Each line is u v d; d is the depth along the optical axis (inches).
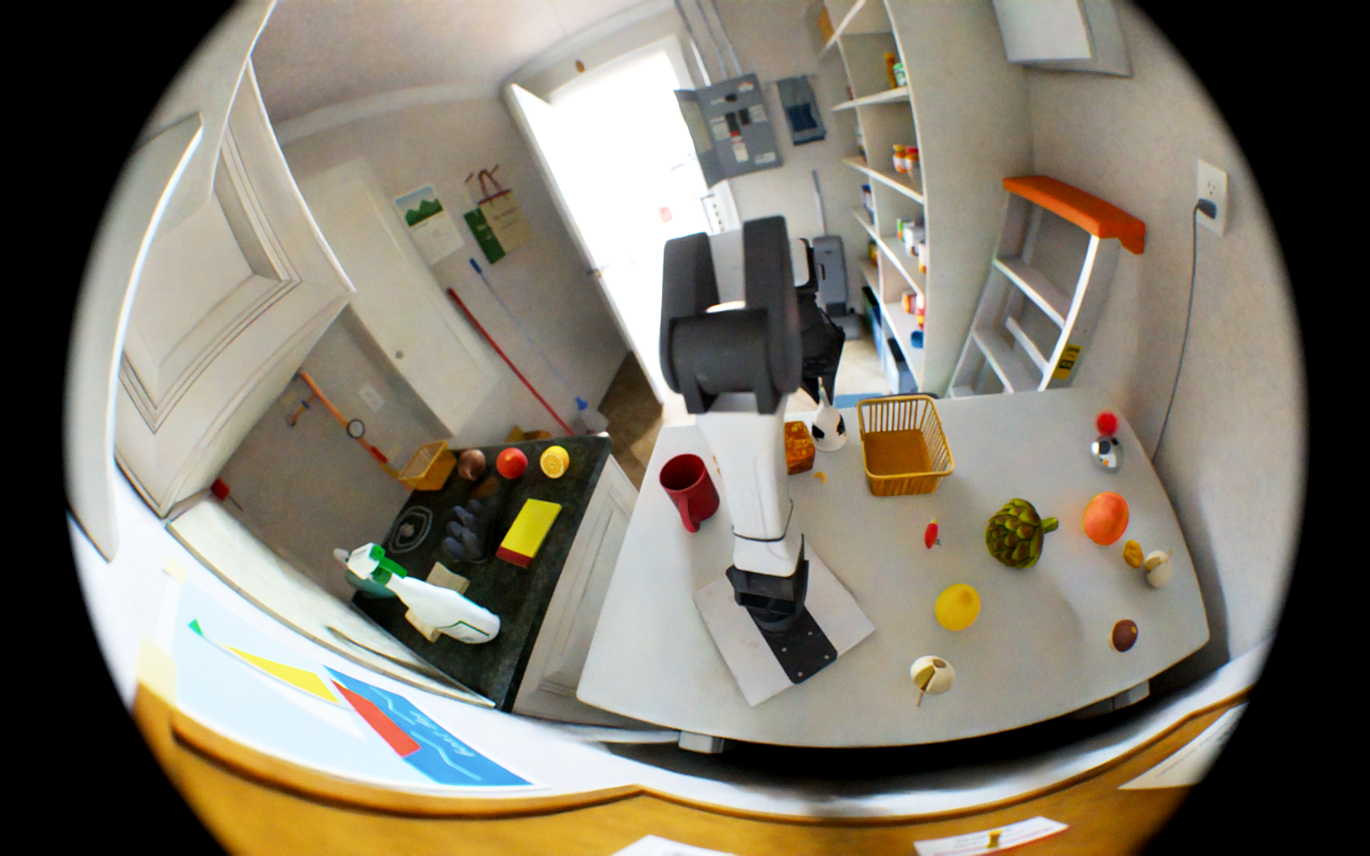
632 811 6.40
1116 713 8.43
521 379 71.47
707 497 23.29
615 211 249.61
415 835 1.98
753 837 5.40
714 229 128.21
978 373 41.84
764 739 13.60
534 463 31.85
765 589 14.24
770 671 15.59
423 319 47.23
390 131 38.40
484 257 65.70
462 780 5.10
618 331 117.80
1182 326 8.15
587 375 100.35
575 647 24.47
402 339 43.75
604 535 30.35
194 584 2.98
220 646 2.39
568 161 69.00
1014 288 28.45
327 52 12.58
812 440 25.86
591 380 102.03
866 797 9.58
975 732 9.68
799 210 78.33
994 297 30.85
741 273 10.03
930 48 16.46
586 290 101.85
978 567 15.28
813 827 6.00
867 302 80.97
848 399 72.81
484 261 65.78
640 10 45.08
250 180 5.15
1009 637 11.95
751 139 65.46
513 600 21.51
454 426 52.50
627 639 19.80
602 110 145.08
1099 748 4.64
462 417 54.17
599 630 20.74
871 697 13.24
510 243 68.97
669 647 18.72
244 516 21.86
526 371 77.89
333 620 13.09
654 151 251.78
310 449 33.32
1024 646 11.18
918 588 16.12
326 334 35.64
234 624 3.71
